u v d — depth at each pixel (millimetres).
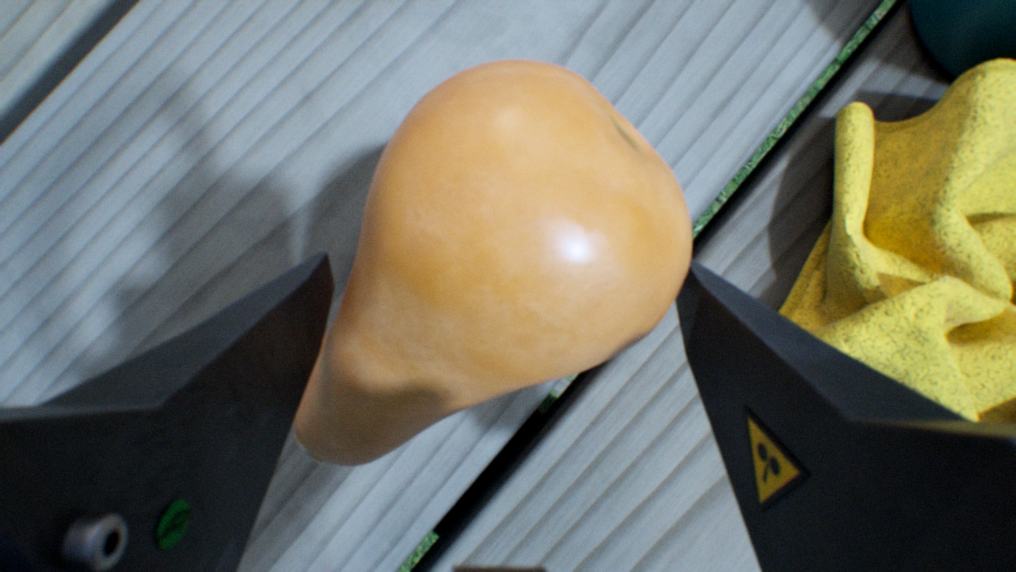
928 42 214
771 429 91
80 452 62
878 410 75
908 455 64
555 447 207
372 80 220
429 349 106
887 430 67
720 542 204
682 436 207
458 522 223
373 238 106
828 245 211
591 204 90
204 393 83
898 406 76
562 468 207
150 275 214
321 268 120
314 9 223
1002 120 174
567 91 98
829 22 221
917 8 214
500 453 245
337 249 214
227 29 222
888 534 68
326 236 215
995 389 179
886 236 195
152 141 218
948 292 168
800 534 85
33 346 212
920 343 167
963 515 57
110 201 216
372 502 206
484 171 90
